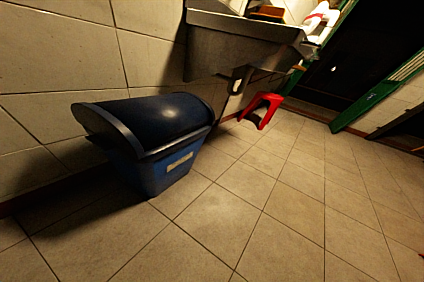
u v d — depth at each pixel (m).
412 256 0.708
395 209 0.975
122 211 0.591
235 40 0.471
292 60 0.632
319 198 0.904
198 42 0.540
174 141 0.421
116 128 0.285
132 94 0.543
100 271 0.437
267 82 1.796
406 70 1.514
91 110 0.291
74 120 0.454
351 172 1.260
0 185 0.423
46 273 0.411
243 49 0.474
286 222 0.713
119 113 0.311
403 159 1.809
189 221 0.616
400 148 2.174
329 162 1.323
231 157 1.061
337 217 0.809
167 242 0.536
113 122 0.286
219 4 0.548
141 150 0.322
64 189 0.601
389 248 0.717
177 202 0.676
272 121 1.928
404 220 0.905
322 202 0.881
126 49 0.431
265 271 0.527
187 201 0.691
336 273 0.572
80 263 0.442
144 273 0.454
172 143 0.411
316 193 0.937
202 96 0.910
